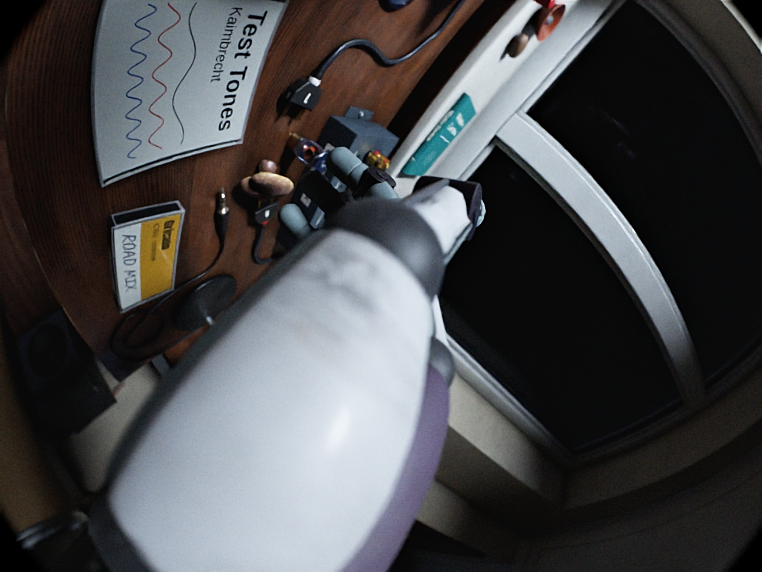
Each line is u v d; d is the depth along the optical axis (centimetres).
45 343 49.5
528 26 24.4
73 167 7.7
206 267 29.4
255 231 33.4
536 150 45.7
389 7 16.5
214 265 30.1
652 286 42.8
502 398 77.6
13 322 33.2
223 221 24.7
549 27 25.0
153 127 11.1
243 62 12.6
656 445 50.2
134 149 10.9
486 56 26.5
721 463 23.5
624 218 42.8
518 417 77.5
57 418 44.4
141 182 13.9
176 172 16.3
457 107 33.8
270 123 20.9
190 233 22.9
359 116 30.2
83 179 8.9
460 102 33.3
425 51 26.7
